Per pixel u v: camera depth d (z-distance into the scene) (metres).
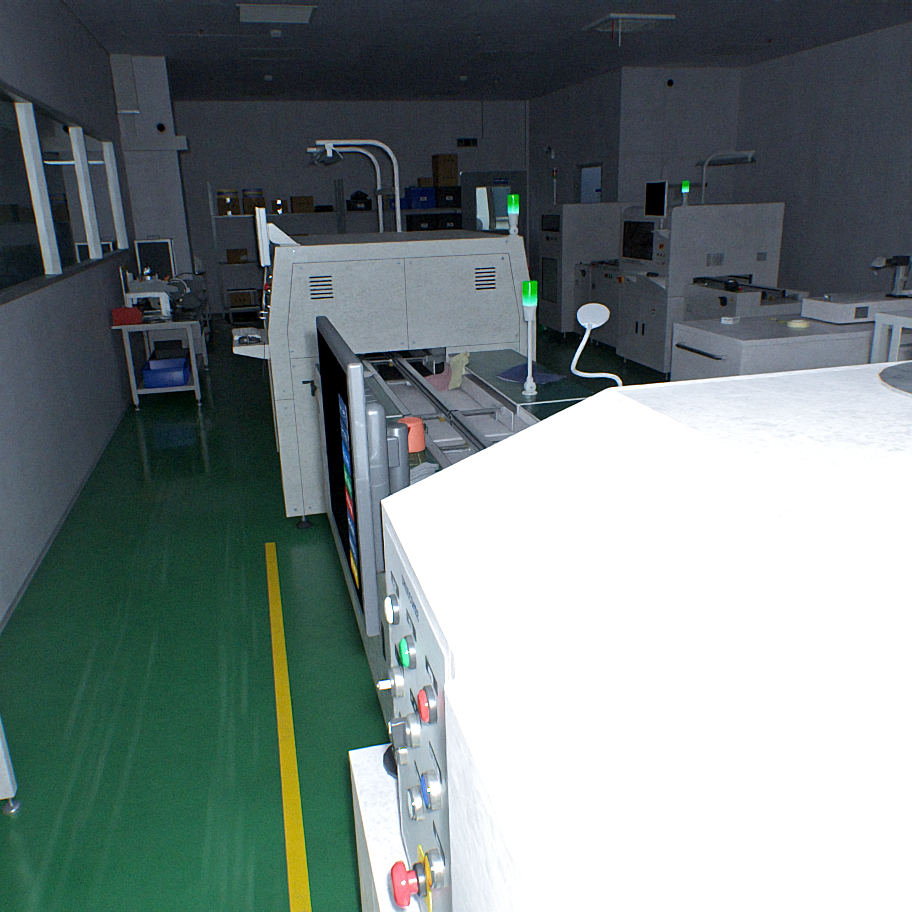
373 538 0.832
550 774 0.382
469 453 2.815
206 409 6.869
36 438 4.184
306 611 3.417
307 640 3.190
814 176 9.252
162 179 8.702
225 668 3.014
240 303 12.495
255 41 7.743
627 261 7.683
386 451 0.864
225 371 8.422
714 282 7.253
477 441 2.674
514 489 0.702
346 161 12.779
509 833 0.361
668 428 0.689
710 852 0.316
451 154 12.662
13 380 3.899
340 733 2.625
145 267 7.679
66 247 9.822
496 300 4.148
